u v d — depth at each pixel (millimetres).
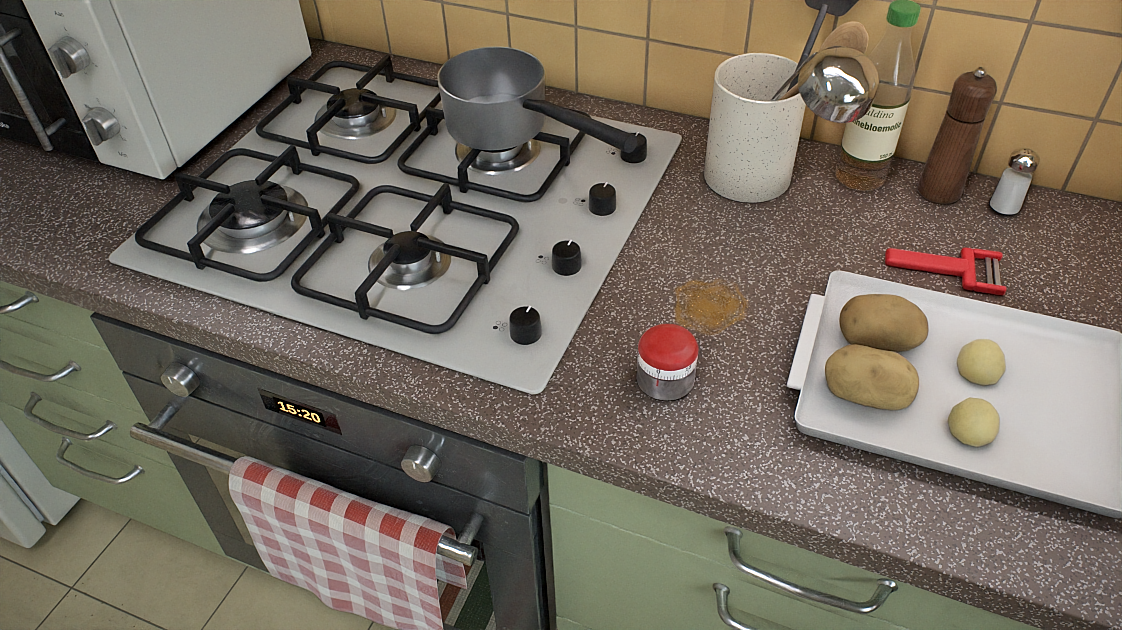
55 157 1285
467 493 1058
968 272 1056
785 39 1181
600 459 900
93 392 1397
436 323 1029
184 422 1234
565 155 1217
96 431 1440
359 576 1164
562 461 929
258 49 1321
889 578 912
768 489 871
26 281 1134
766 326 1021
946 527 837
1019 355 978
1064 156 1142
